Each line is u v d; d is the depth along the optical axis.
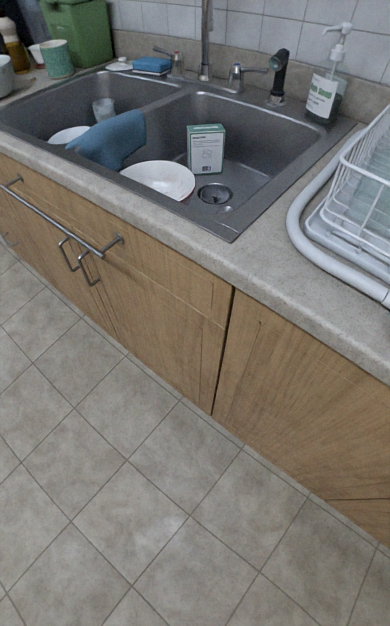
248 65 0.718
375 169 0.519
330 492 0.791
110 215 0.535
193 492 1.027
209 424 1.161
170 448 1.114
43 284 1.545
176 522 0.972
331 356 0.391
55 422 1.166
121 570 0.886
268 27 0.630
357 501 0.699
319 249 0.407
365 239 0.408
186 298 0.561
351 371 0.382
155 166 0.705
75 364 1.303
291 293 0.367
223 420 0.986
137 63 0.800
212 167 0.781
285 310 0.376
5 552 0.905
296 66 0.646
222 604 0.829
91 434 1.143
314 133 0.615
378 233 0.420
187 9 0.711
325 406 0.489
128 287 0.722
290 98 0.710
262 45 0.668
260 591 0.845
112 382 1.259
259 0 0.602
